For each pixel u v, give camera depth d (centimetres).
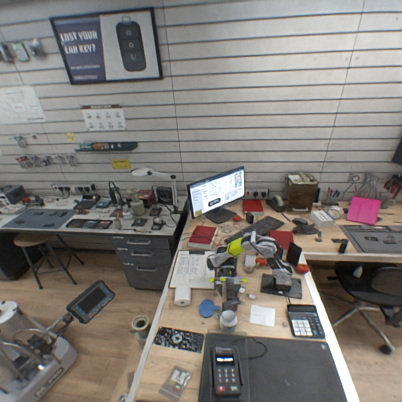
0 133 185.3
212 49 135.7
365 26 121.1
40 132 180.8
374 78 134.6
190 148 174.7
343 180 175.5
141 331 101.6
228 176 162.7
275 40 129.6
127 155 184.2
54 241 258.7
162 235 150.7
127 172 194.8
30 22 138.4
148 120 165.6
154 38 134.7
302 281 114.7
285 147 165.8
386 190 176.2
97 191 209.2
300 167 173.5
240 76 142.5
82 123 172.5
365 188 169.4
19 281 219.6
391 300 132.7
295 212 172.9
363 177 172.2
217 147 171.8
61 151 188.8
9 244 211.5
